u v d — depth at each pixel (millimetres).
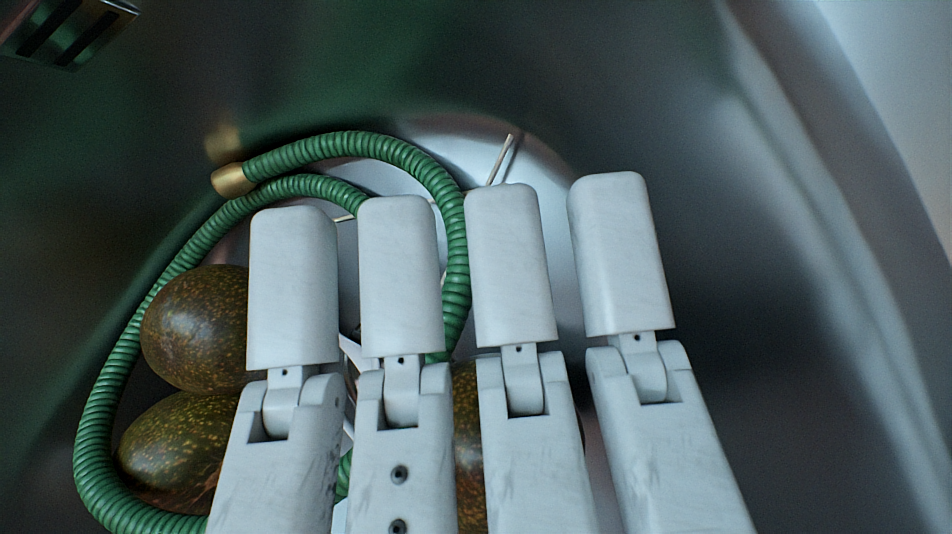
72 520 218
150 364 195
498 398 61
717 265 80
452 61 160
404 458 57
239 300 198
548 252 191
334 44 156
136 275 249
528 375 65
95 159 194
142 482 190
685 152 66
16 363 210
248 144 222
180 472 195
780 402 67
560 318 192
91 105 165
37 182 188
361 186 230
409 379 66
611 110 105
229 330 190
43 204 197
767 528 102
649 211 70
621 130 111
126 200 222
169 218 246
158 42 142
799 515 73
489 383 64
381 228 70
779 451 76
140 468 191
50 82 148
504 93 170
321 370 261
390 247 69
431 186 188
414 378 66
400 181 219
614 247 67
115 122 179
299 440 60
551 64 118
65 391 226
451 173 206
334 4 132
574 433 58
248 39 149
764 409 79
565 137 168
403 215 70
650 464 55
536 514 52
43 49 131
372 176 226
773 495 90
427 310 67
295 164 221
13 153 172
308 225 71
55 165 186
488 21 118
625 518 58
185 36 142
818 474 58
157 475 192
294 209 72
